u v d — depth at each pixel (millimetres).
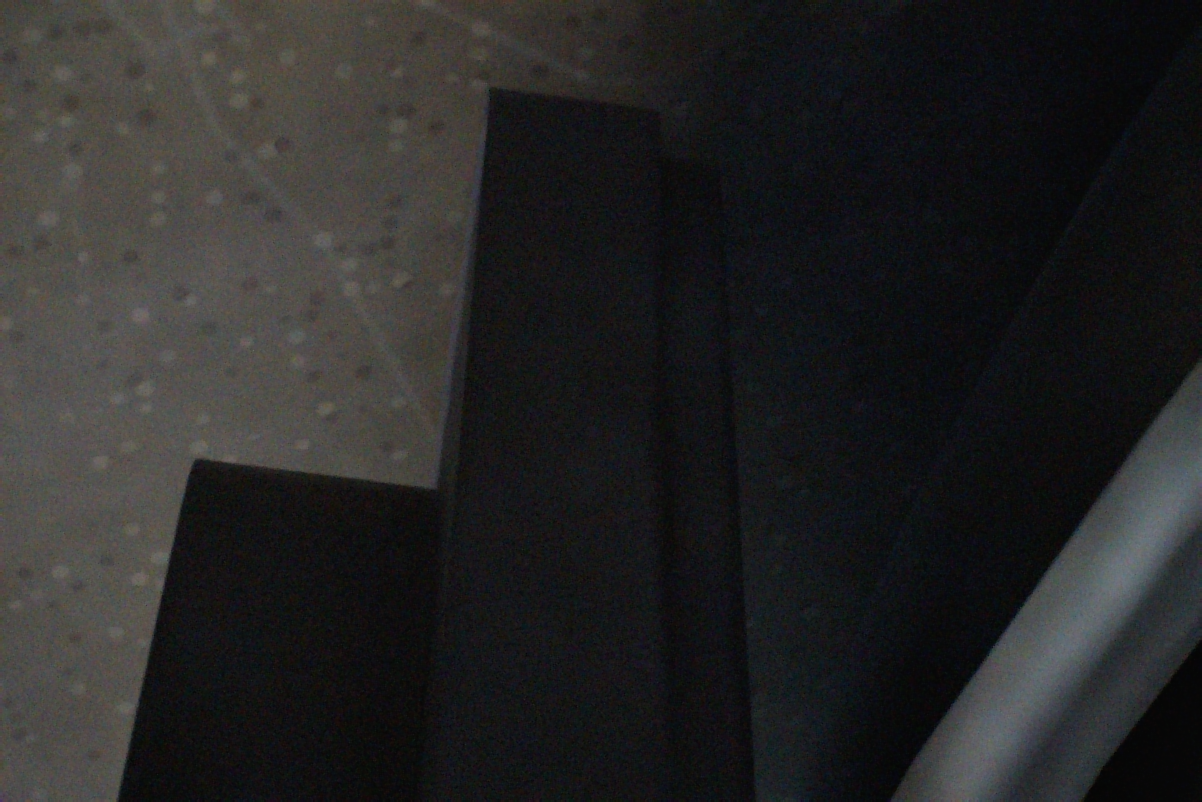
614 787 55
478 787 54
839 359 102
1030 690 54
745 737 58
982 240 100
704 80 92
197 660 68
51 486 95
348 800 64
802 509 106
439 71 88
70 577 98
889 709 72
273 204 90
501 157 74
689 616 61
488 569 60
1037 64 95
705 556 63
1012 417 70
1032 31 94
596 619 59
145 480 96
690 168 78
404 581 71
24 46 83
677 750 58
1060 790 56
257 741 66
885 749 71
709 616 62
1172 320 62
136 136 87
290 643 69
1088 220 73
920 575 74
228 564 71
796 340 100
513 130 76
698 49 91
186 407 94
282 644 69
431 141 90
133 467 95
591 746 56
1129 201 69
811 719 114
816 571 109
